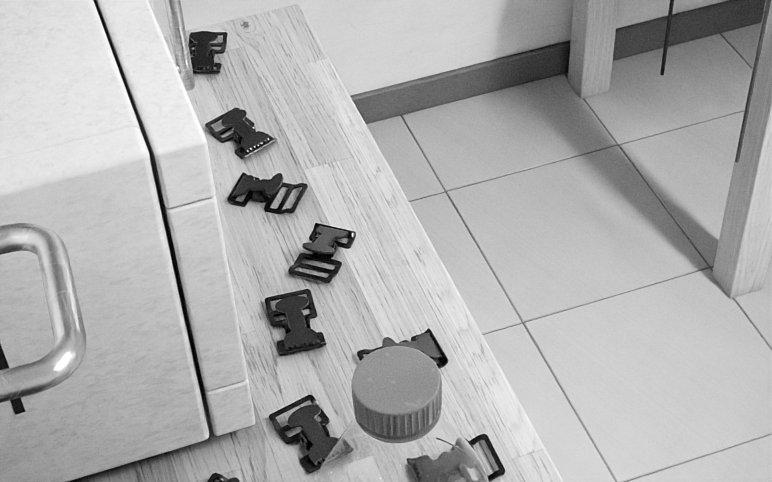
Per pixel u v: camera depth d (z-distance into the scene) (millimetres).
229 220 1068
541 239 2301
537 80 2603
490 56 2537
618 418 2029
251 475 896
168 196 744
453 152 2467
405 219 1060
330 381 949
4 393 458
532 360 2115
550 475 886
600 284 2222
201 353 840
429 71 2512
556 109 2540
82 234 742
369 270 1023
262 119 1154
